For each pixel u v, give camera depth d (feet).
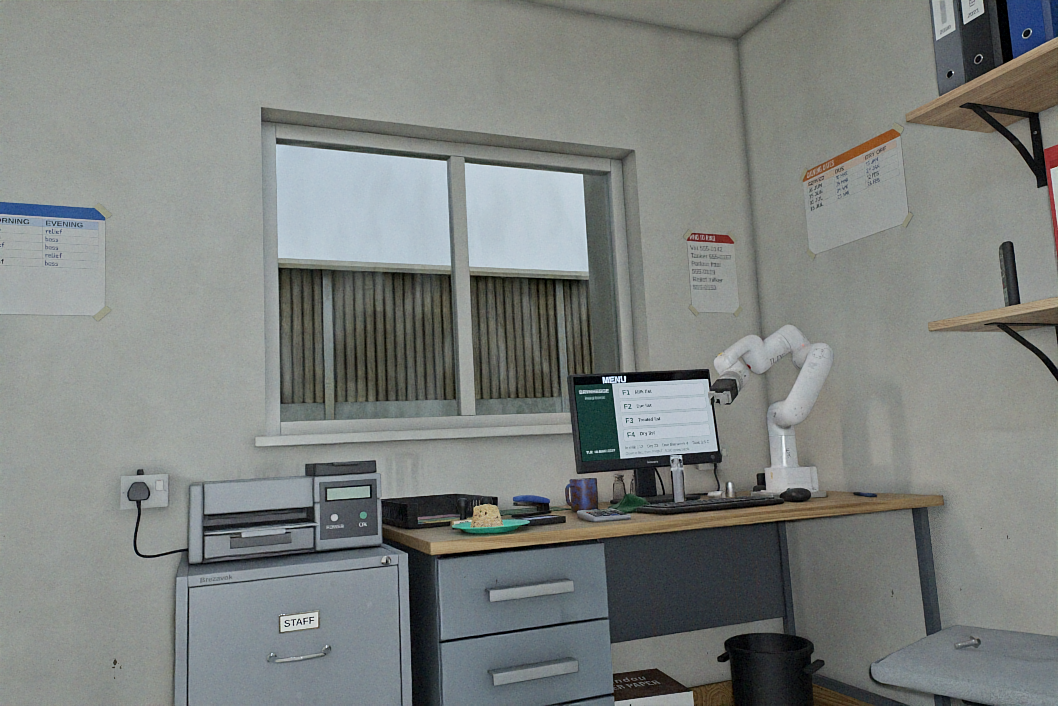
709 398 7.744
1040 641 5.693
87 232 7.155
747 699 7.445
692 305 9.533
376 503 6.297
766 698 7.329
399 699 5.638
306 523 5.940
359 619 5.604
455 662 5.565
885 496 7.585
